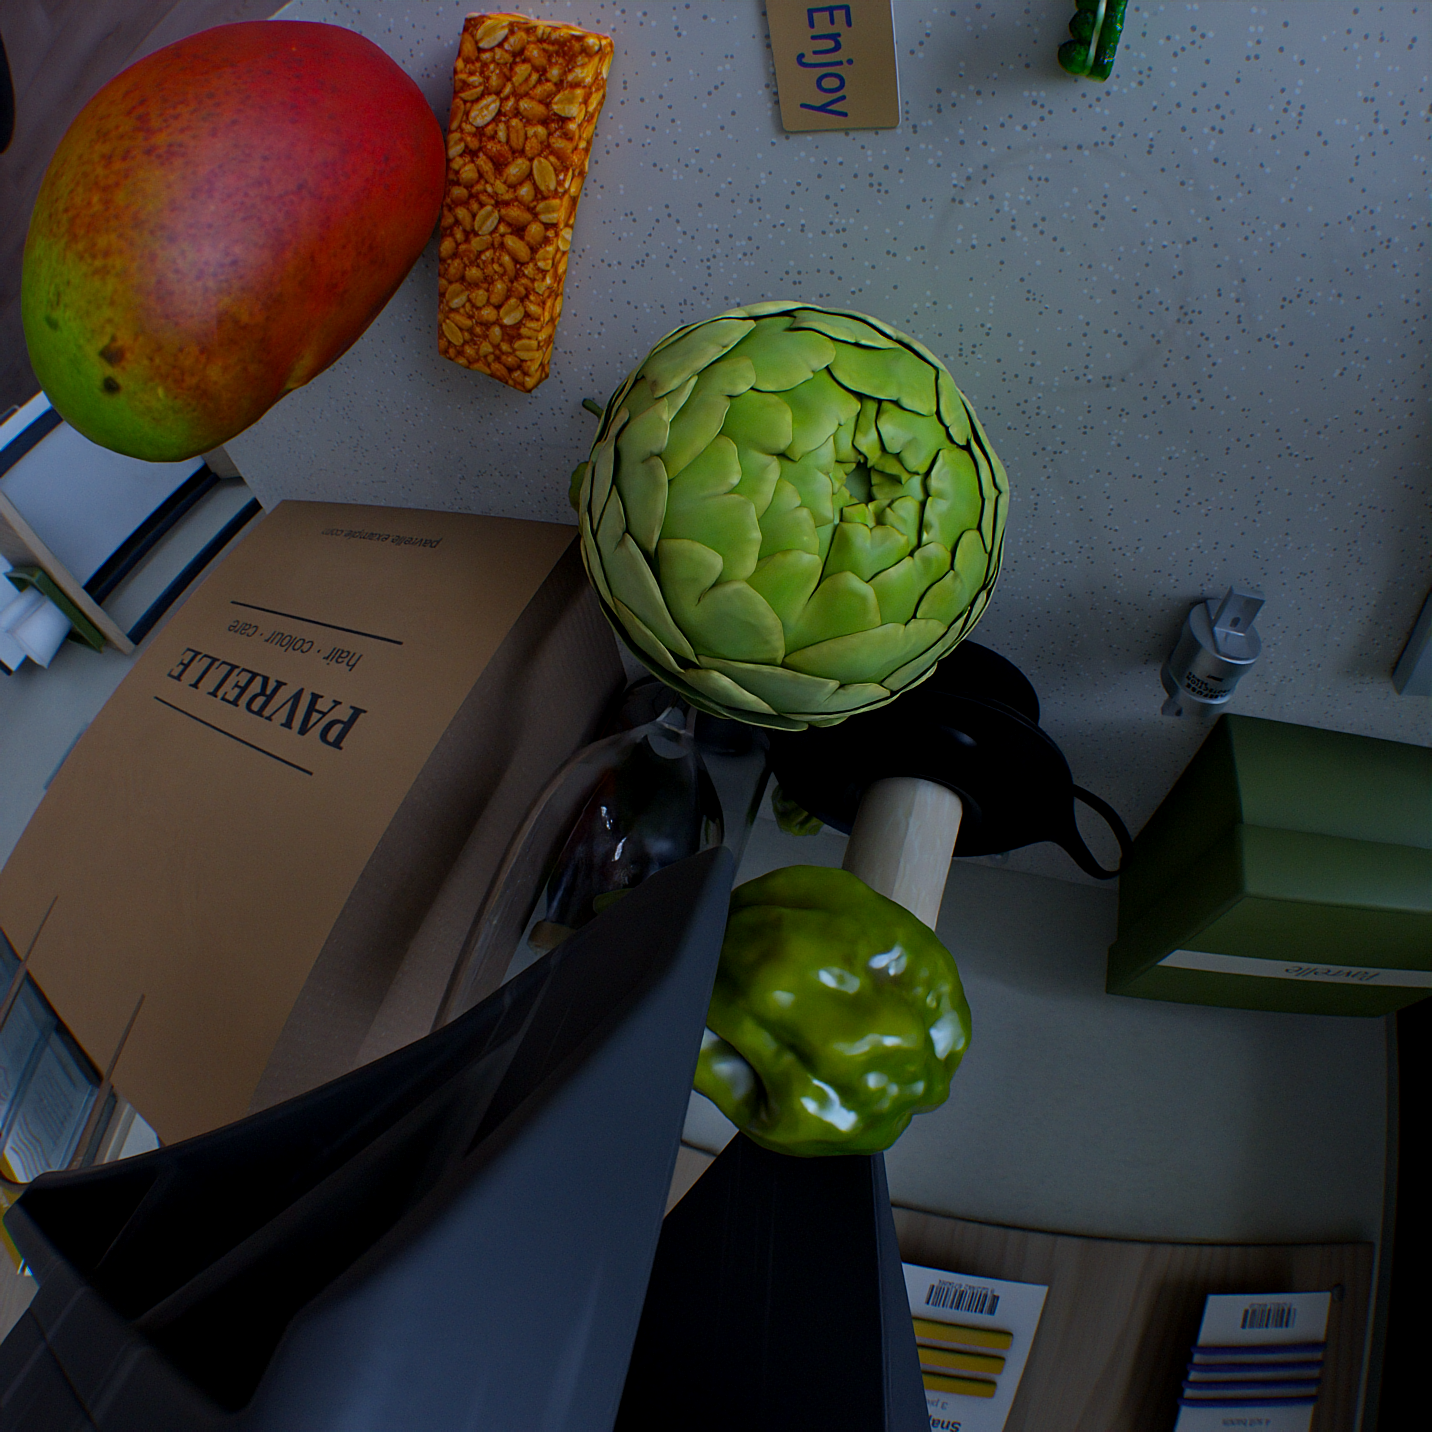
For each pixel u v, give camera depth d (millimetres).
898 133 111
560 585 257
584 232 156
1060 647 226
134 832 186
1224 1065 279
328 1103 57
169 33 551
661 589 123
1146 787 272
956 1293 209
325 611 247
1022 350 146
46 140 720
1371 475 120
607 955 70
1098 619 209
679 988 56
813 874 81
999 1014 334
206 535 917
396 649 229
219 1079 134
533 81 109
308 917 165
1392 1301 142
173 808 191
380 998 198
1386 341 92
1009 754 244
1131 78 79
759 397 104
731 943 75
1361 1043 254
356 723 208
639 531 118
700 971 61
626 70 113
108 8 478
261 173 80
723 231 147
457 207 144
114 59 576
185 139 67
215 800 192
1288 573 159
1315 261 89
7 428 587
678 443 108
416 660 224
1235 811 192
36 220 61
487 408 224
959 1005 73
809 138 119
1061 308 132
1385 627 151
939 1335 195
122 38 539
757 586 111
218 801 192
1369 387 103
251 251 88
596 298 174
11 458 444
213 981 153
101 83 618
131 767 205
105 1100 127
